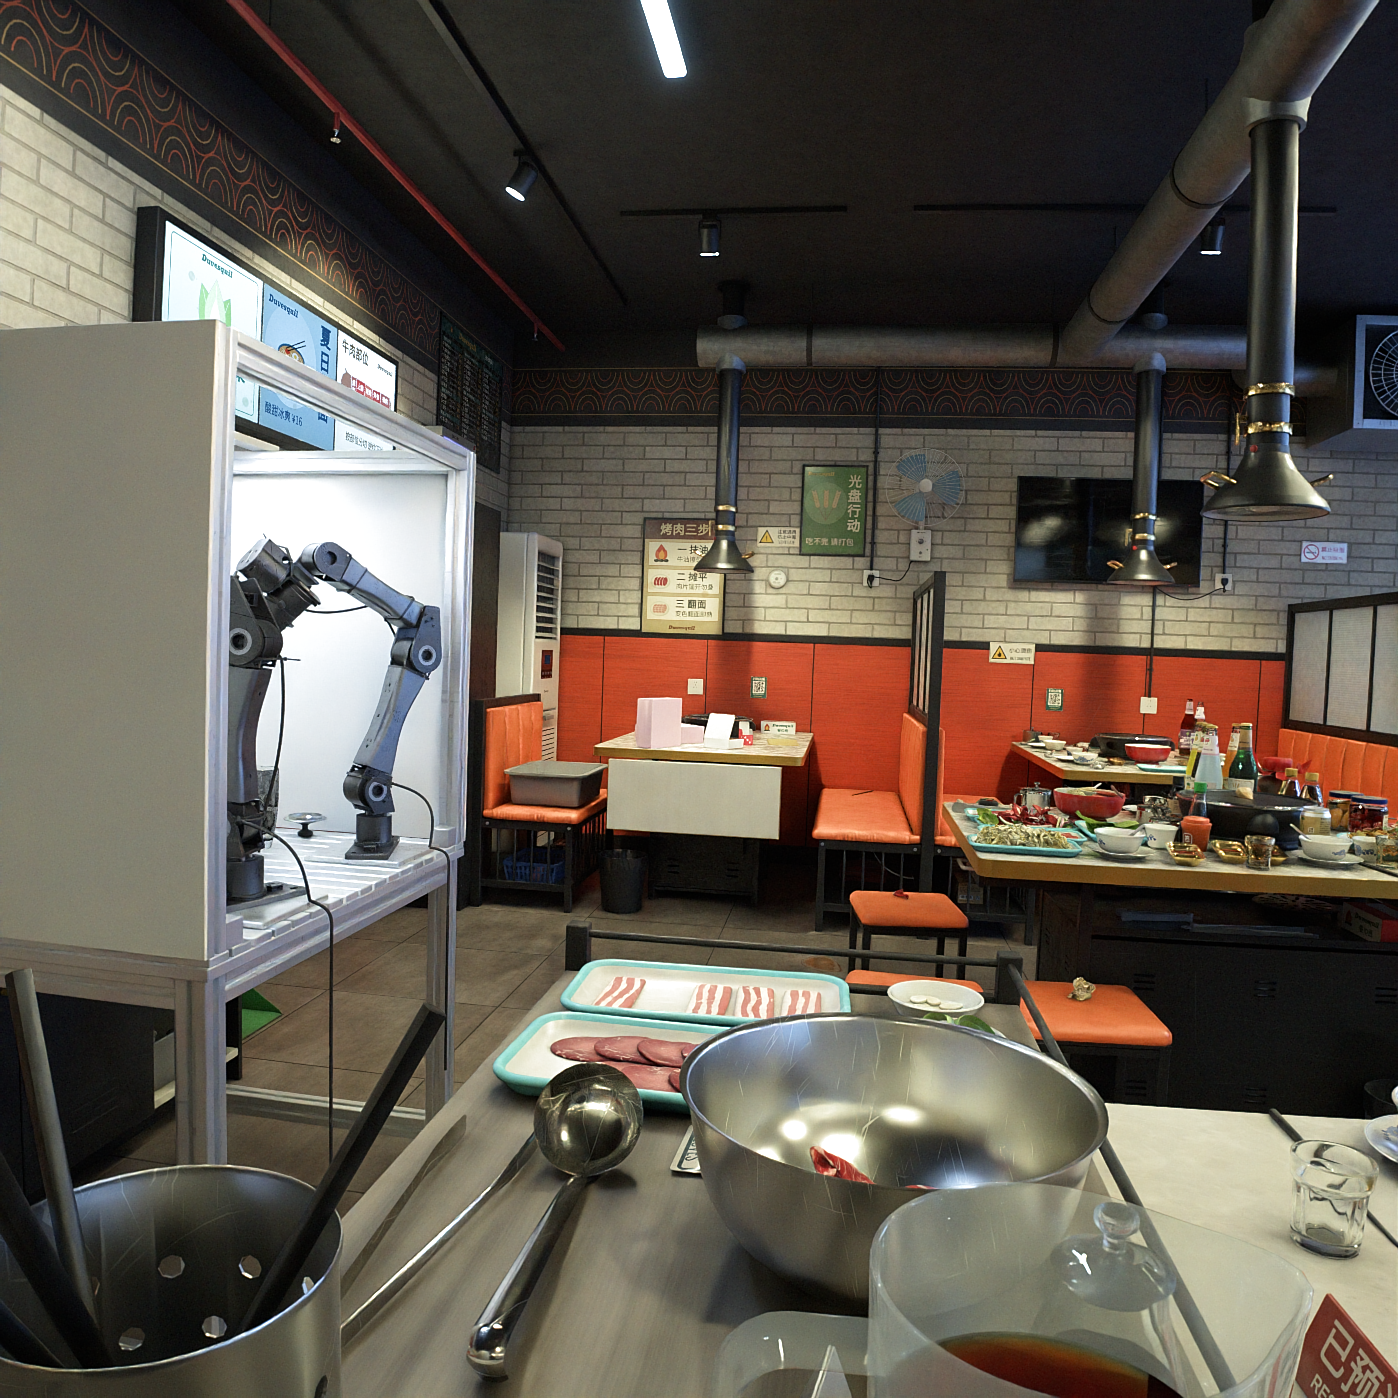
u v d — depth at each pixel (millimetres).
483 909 4631
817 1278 464
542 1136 633
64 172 2513
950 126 3466
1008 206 4052
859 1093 640
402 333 4535
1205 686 5539
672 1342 470
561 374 5989
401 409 4570
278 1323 250
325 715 2124
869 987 995
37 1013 308
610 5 2859
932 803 4358
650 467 5935
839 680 5826
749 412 5840
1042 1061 584
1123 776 4235
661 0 2742
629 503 5961
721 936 4339
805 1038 640
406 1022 3205
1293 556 5445
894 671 5780
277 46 2743
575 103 3413
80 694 1255
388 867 1814
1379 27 2730
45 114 2432
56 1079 2019
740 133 3584
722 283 5071
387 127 3602
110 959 1270
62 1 2447
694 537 5909
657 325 5816
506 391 5938
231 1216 322
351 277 4044
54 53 2439
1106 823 2558
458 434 5237
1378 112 3170
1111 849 2296
